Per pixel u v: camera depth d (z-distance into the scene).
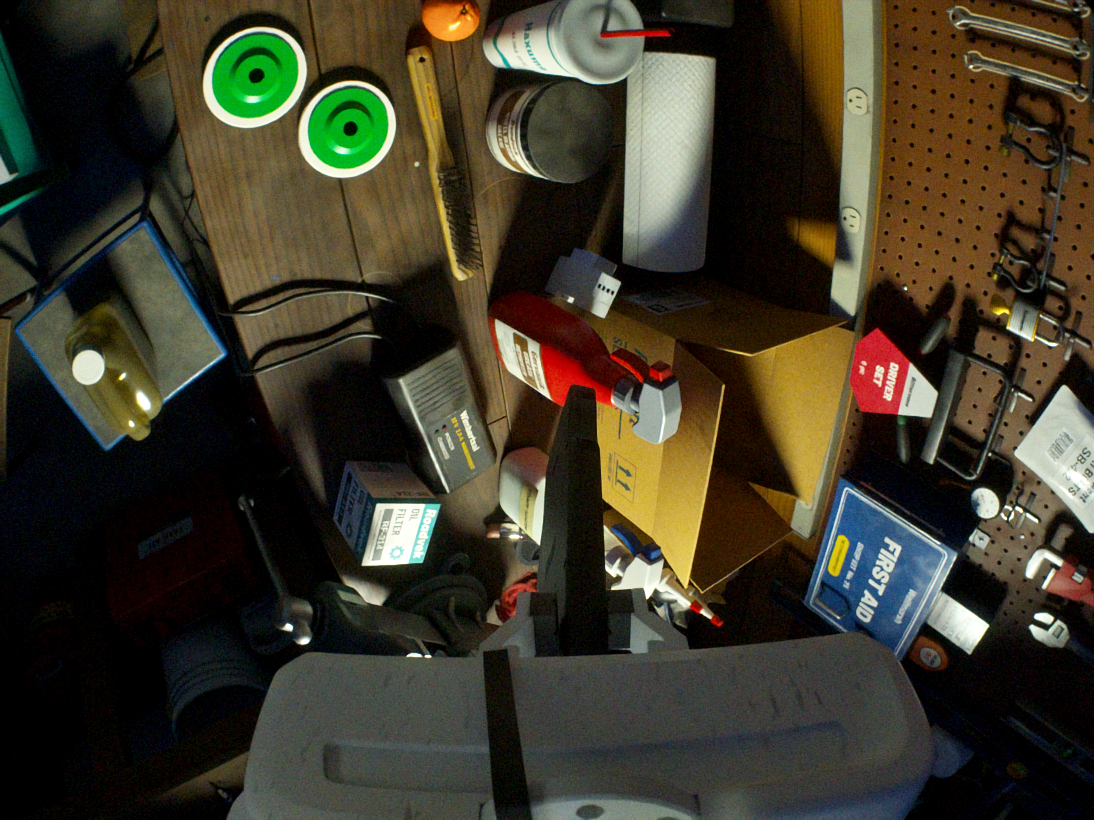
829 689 0.160
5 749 1.158
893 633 0.827
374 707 0.165
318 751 0.148
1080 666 0.610
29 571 1.259
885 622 0.835
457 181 0.588
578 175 0.602
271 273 0.548
